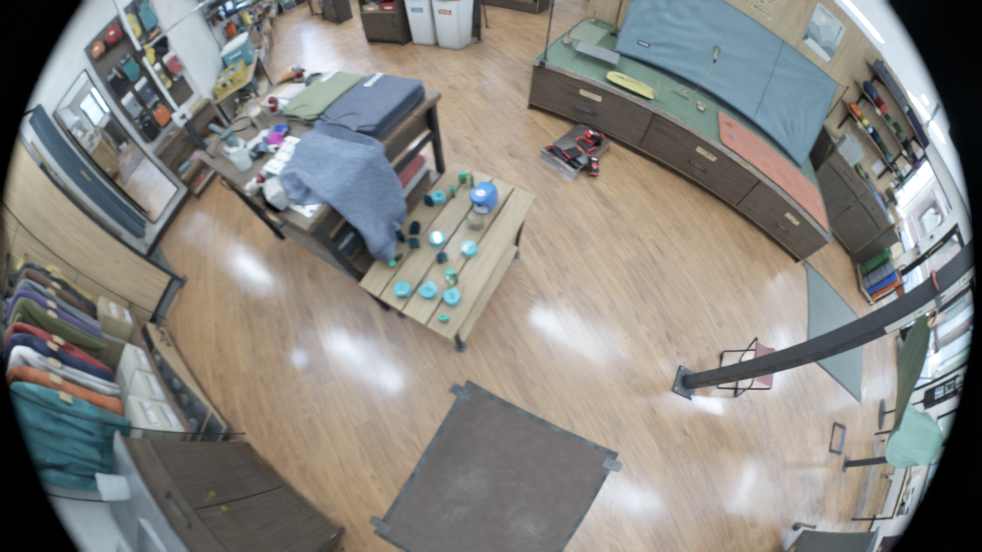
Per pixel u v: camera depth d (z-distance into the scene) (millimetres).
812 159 1538
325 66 2485
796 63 975
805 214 1246
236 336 1355
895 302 218
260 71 2255
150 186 1334
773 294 1482
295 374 1297
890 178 841
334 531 913
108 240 759
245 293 1460
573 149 1749
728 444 1135
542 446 1196
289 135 853
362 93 846
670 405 1250
